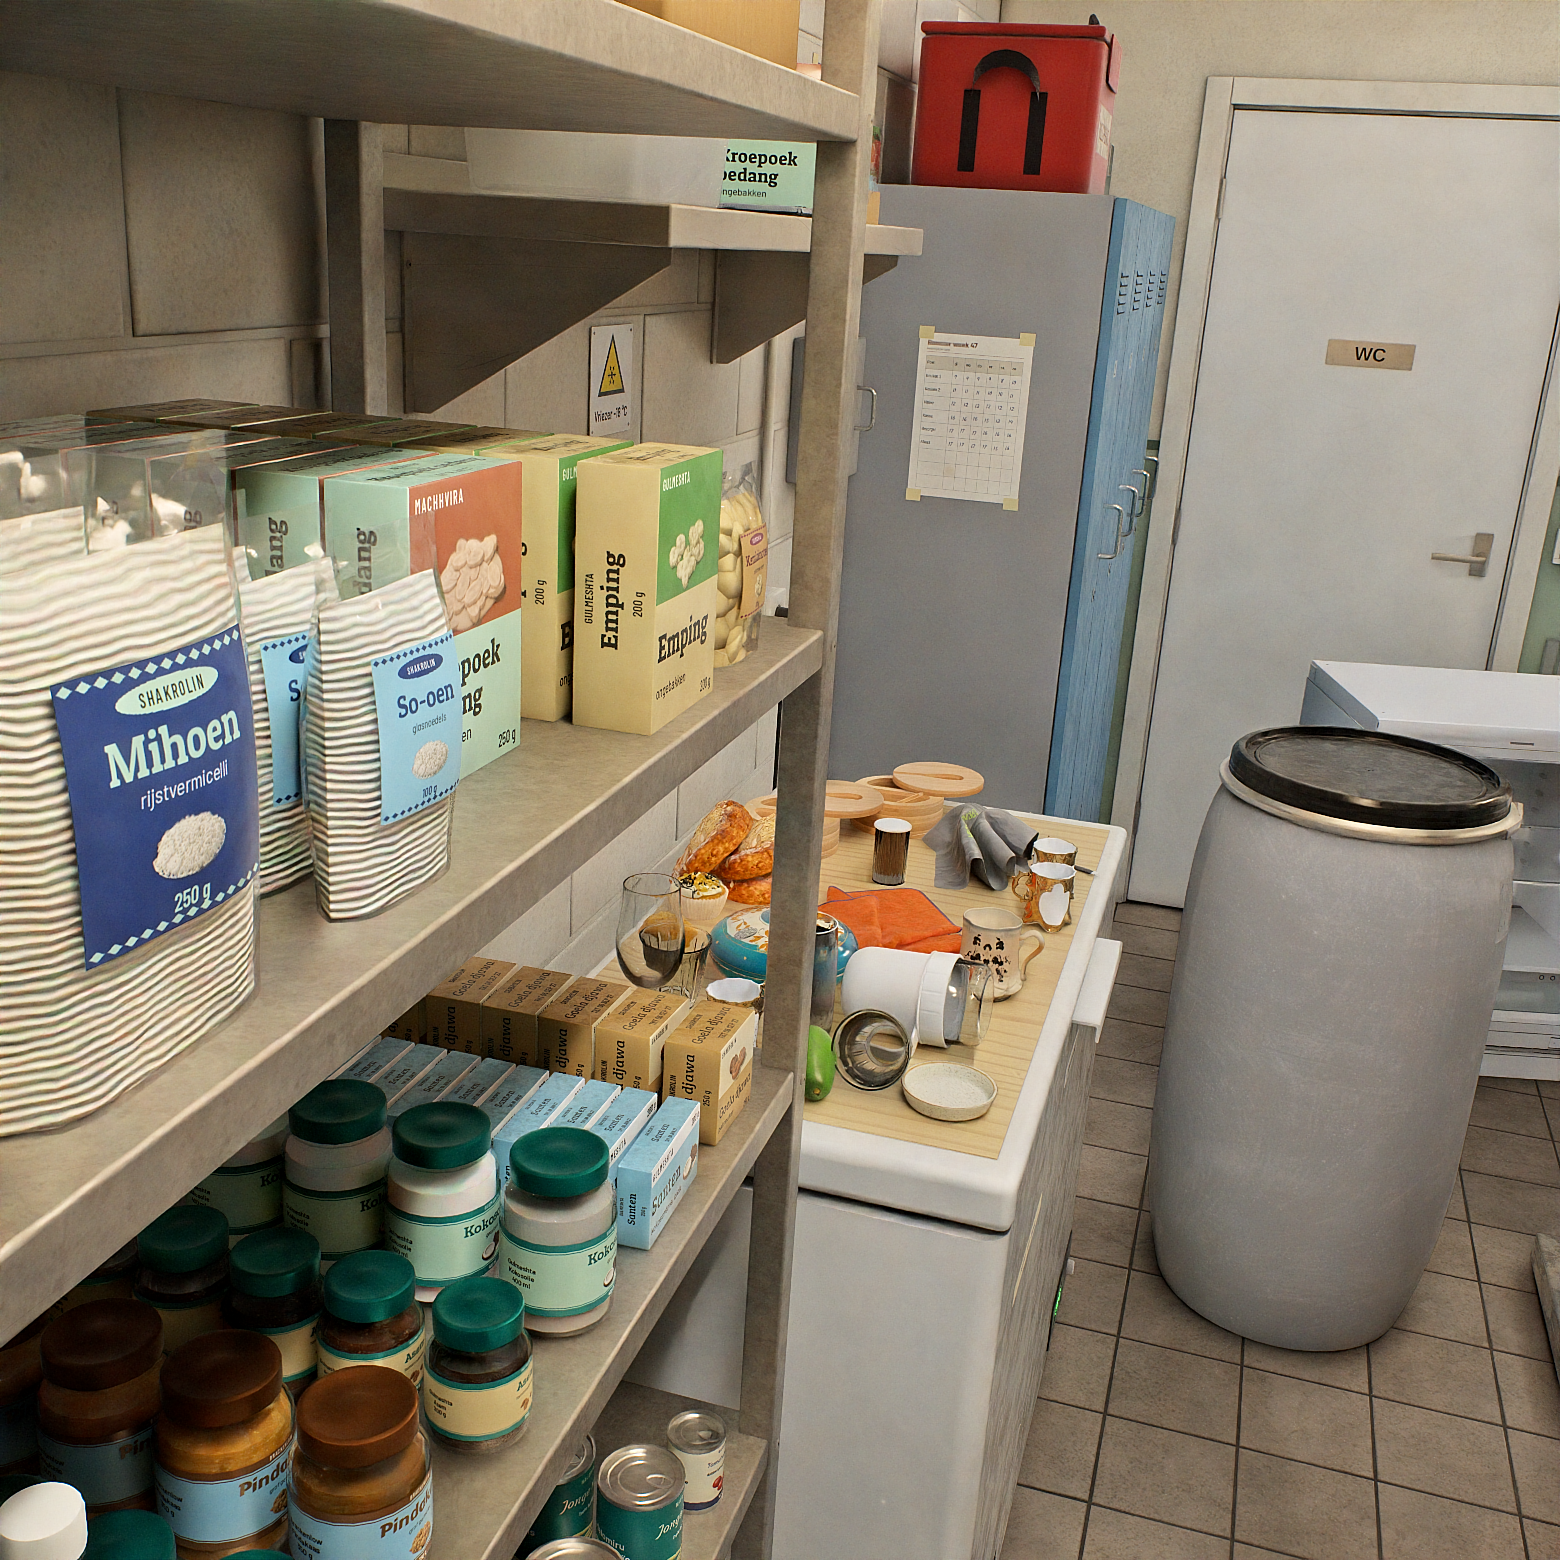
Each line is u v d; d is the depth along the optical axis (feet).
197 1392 2.802
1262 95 12.588
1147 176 13.045
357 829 2.331
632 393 6.830
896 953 5.885
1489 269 12.520
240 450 2.953
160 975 1.895
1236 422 13.385
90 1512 2.912
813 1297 5.392
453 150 5.121
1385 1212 8.406
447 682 2.430
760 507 3.945
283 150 4.281
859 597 10.408
